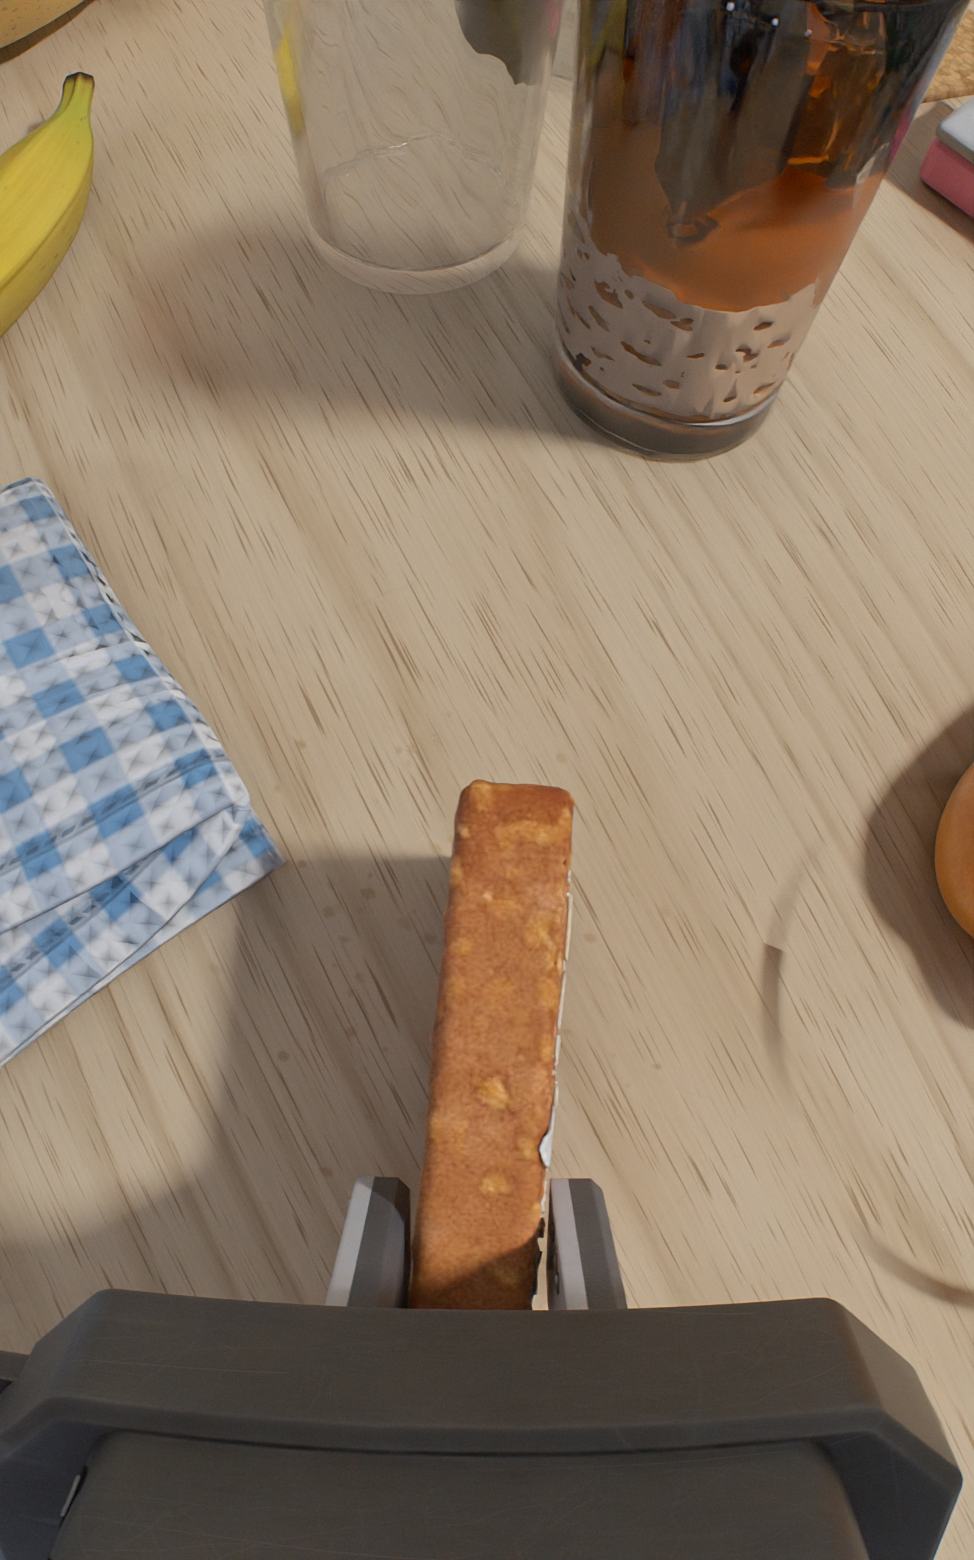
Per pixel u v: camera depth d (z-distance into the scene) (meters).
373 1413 0.114
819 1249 0.236
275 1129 0.242
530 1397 0.117
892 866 0.260
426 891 0.256
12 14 0.295
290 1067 0.245
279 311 0.298
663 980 0.252
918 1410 0.121
